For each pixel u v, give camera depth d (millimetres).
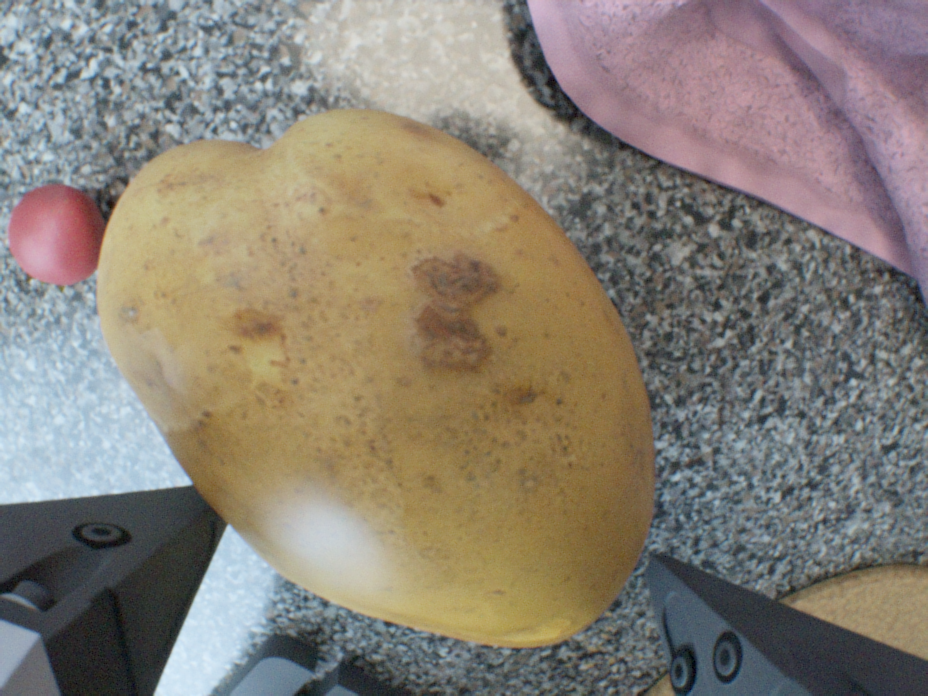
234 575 163
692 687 86
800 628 81
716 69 120
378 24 120
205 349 69
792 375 149
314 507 71
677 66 114
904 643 178
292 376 68
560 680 181
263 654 163
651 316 143
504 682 180
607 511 82
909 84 111
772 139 126
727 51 118
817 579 173
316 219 72
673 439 153
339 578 76
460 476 71
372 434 68
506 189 85
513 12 120
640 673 182
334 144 78
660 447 154
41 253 109
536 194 133
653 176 132
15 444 148
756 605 90
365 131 81
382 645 173
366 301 69
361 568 74
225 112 124
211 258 71
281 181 76
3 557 56
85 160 126
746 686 72
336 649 173
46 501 76
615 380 85
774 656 70
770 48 119
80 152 125
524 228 82
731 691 75
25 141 123
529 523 75
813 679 68
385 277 71
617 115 116
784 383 150
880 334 146
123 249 77
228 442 71
